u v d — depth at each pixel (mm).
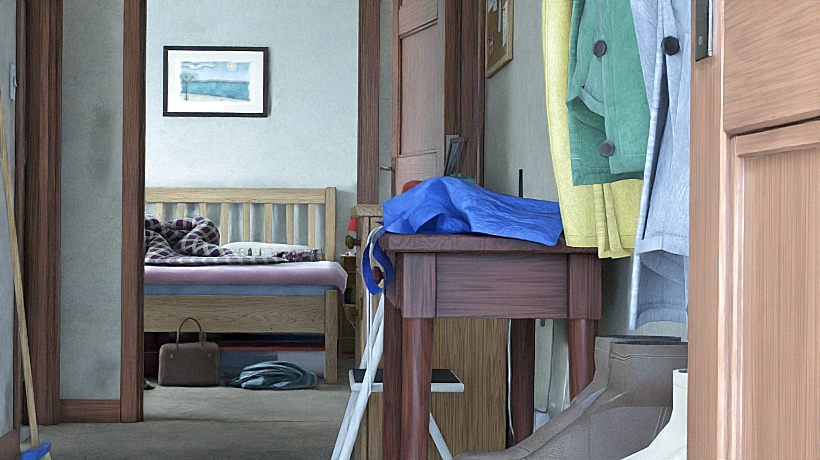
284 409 7852
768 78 1115
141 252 7321
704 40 1282
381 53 7338
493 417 4476
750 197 1209
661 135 1679
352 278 11040
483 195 2818
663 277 1715
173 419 7420
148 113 11023
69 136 7281
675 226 1539
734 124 1206
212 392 8594
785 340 1115
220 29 11040
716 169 1258
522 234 2734
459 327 4471
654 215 1634
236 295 9070
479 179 5372
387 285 3049
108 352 7293
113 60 7287
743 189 1229
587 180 2044
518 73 4449
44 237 7149
